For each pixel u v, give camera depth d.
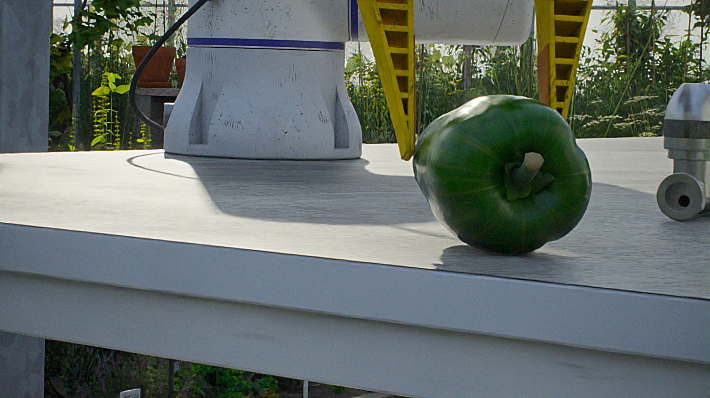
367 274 0.818
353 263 0.823
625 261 0.855
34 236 0.948
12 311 0.975
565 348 0.770
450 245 0.908
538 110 0.856
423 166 0.884
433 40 1.754
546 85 0.936
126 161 1.594
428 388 0.813
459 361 0.802
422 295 0.801
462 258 0.846
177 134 1.731
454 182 0.848
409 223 1.032
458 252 0.874
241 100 1.701
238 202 1.152
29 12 2.694
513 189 0.859
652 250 0.914
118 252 0.912
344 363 0.841
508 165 0.855
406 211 1.120
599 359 0.760
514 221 0.851
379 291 0.815
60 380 5.032
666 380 0.742
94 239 0.921
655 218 1.125
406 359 0.820
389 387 0.826
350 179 1.431
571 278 0.776
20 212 1.026
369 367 0.832
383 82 0.933
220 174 1.445
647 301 0.734
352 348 0.838
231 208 1.102
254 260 0.858
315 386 5.063
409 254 0.857
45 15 2.722
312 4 1.713
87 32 11.007
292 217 1.049
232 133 1.693
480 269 0.801
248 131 1.690
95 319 0.938
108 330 0.932
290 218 1.042
